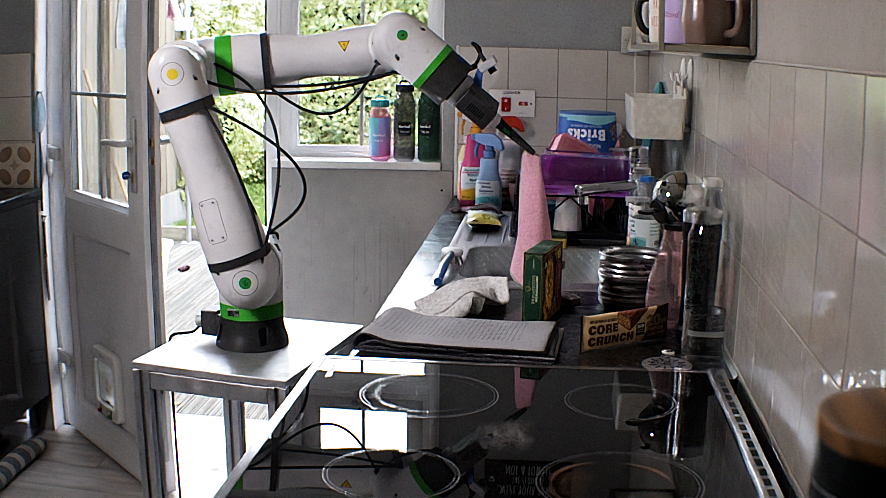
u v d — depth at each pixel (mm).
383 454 1243
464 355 1675
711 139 1947
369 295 3525
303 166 3459
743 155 1604
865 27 959
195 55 1936
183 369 2062
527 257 1865
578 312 1979
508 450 1261
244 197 1984
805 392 1149
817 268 1123
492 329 1780
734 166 1687
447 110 3393
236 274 1972
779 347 1300
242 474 1171
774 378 1320
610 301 2000
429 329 1775
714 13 1559
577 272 2583
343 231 3493
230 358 2136
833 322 1044
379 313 1954
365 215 3476
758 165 1481
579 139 3052
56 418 3774
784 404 1252
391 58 2015
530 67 3333
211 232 1959
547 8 3299
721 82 1829
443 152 3420
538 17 3307
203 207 1955
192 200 1971
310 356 2164
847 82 1004
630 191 2505
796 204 1234
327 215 3489
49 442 3642
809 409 1124
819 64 1149
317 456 1232
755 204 1499
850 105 994
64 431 3759
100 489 3271
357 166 3441
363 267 3509
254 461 1210
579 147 2842
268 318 2188
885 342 864
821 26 1135
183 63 1900
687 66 2314
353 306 3538
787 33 1316
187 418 3968
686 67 2332
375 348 1702
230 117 1926
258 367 2082
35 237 3575
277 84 2134
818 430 543
